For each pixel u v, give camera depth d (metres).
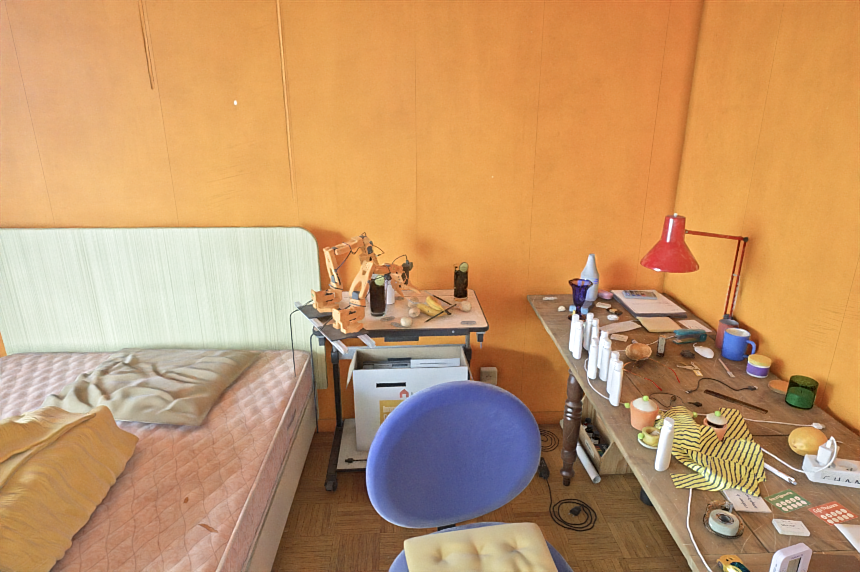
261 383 2.191
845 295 1.567
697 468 1.332
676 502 1.239
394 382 2.342
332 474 2.313
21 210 2.356
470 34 2.242
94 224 2.393
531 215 2.500
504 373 2.750
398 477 1.409
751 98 1.965
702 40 2.271
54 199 2.349
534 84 2.319
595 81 2.330
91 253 2.354
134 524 1.459
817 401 1.680
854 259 1.534
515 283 2.600
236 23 2.177
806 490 1.276
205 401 1.988
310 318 2.138
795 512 1.208
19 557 1.219
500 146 2.393
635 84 2.344
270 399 2.073
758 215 1.939
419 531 2.134
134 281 2.399
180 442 1.807
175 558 1.345
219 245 2.357
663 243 1.825
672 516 1.197
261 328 2.486
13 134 2.257
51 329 2.461
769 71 1.867
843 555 1.081
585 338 2.006
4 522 1.226
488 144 2.387
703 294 2.300
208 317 2.462
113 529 1.442
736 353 1.910
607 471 2.450
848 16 1.538
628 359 1.934
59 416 1.574
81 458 1.474
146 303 2.433
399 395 2.364
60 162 2.303
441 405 1.419
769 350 1.895
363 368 2.432
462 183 2.434
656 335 2.136
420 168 2.402
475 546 1.408
